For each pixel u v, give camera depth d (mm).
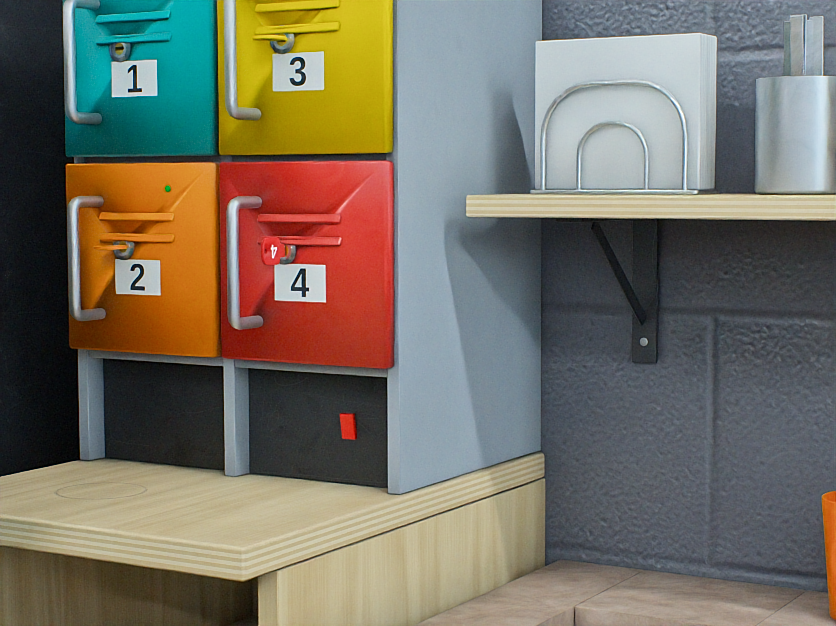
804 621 1327
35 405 1653
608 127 1364
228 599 1686
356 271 1320
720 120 1440
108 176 1444
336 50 1315
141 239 1426
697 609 1365
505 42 1457
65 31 1406
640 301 1481
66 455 1695
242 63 1363
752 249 1434
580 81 1374
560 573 1492
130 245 1435
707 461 1469
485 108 1430
